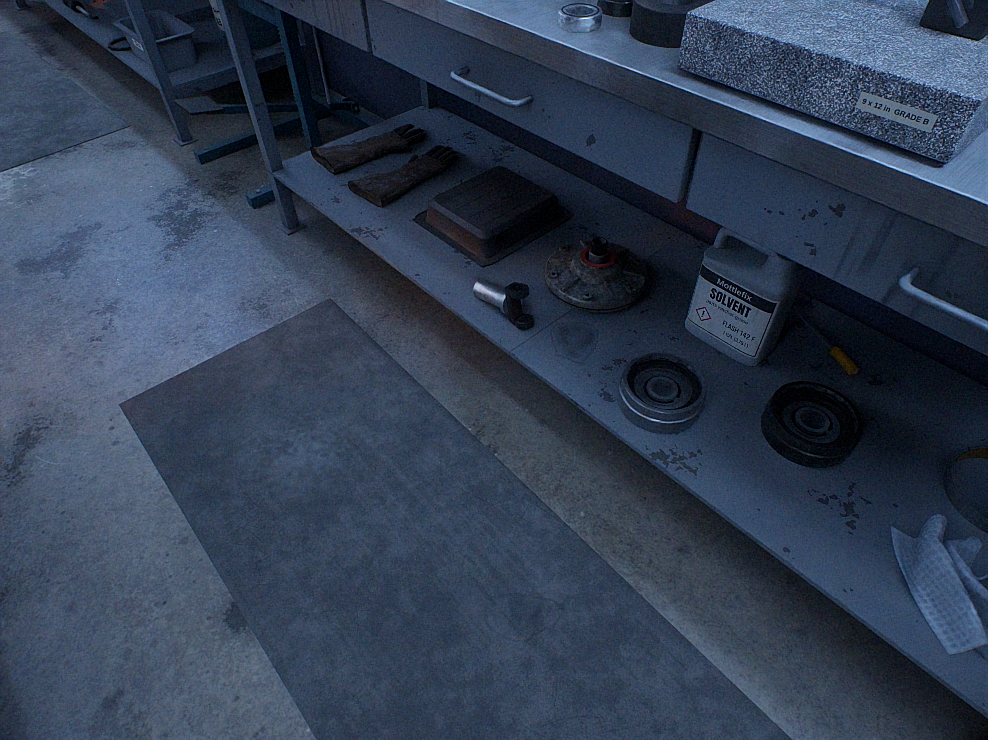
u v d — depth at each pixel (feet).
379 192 5.853
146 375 5.429
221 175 7.630
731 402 4.242
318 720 3.584
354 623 3.946
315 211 7.082
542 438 4.921
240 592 4.097
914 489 3.771
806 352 4.545
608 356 4.545
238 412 5.102
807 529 3.604
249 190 7.395
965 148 2.023
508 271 5.214
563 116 2.925
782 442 3.858
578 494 4.579
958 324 2.091
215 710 3.646
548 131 3.046
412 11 3.272
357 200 5.960
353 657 3.808
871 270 2.216
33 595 4.124
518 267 5.247
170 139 8.254
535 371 4.458
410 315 5.897
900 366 4.441
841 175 2.083
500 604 4.015
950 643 3.120
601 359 4.526
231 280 6.280
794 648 3.834
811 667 3.760
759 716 3.567
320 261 6.467
